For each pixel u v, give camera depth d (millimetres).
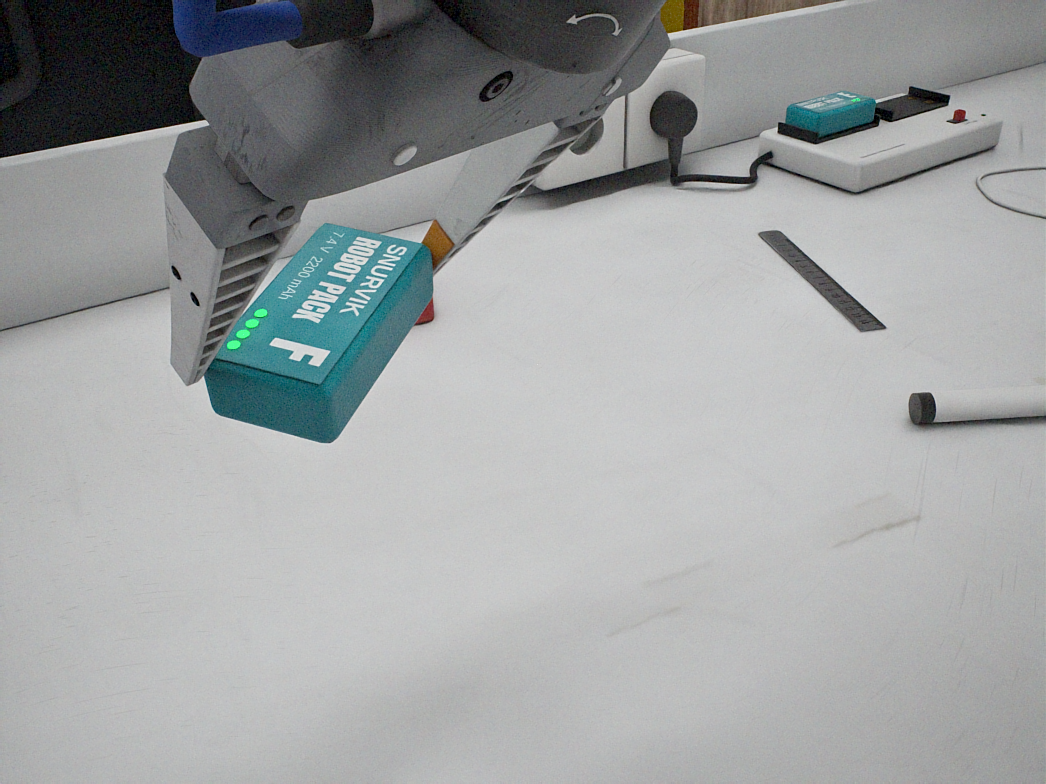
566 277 738
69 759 386
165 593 463
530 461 543
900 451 540
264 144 186
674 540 483
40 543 497
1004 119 1025
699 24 1996
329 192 197
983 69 1149
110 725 399
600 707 399
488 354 644
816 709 394
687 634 431
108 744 391
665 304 696
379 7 179
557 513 504
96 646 436
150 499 525
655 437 558
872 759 374
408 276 311
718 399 590
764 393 594
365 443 562
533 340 658
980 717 389
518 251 781
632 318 680
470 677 414
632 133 861
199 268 220
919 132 902
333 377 276
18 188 661
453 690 409
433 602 452
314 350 282
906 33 1055
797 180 894
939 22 1075
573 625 437
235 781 375
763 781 367
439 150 213
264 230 210
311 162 185
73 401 611
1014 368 609
